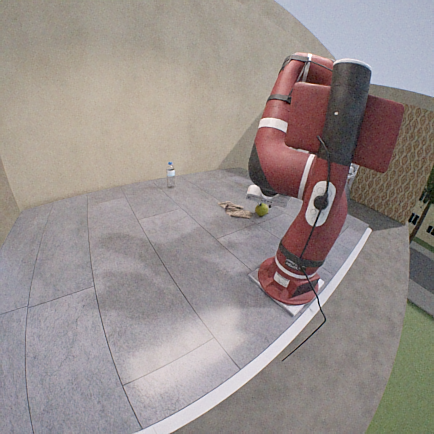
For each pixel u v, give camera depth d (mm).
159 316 423
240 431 593
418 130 2097
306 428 568
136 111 1046
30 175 786
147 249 647
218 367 323
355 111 252
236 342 378
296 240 426
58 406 177
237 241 731
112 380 264
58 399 190
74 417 172
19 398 149
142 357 323
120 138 1073
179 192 1130
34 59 491
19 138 652
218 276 564
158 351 342
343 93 247
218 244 707
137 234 721
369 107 261
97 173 1082
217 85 1288
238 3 925
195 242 707
